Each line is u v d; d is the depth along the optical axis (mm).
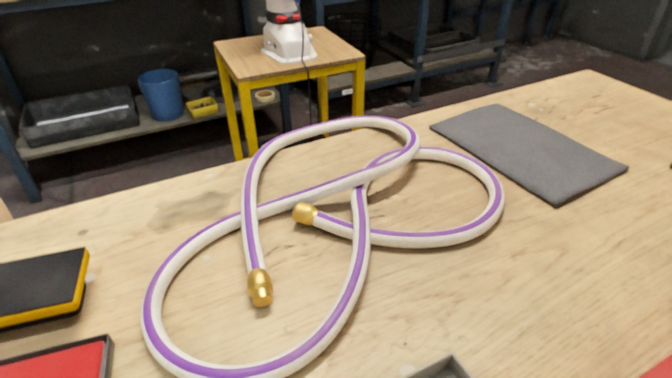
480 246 464
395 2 2923
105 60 2312
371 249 461
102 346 356
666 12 3045
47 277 384
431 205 520
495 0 3308
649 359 357
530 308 399
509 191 541
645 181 556
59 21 2128
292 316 394
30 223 499
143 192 545
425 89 2881
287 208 501
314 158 605
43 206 1917
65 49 2202
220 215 508
